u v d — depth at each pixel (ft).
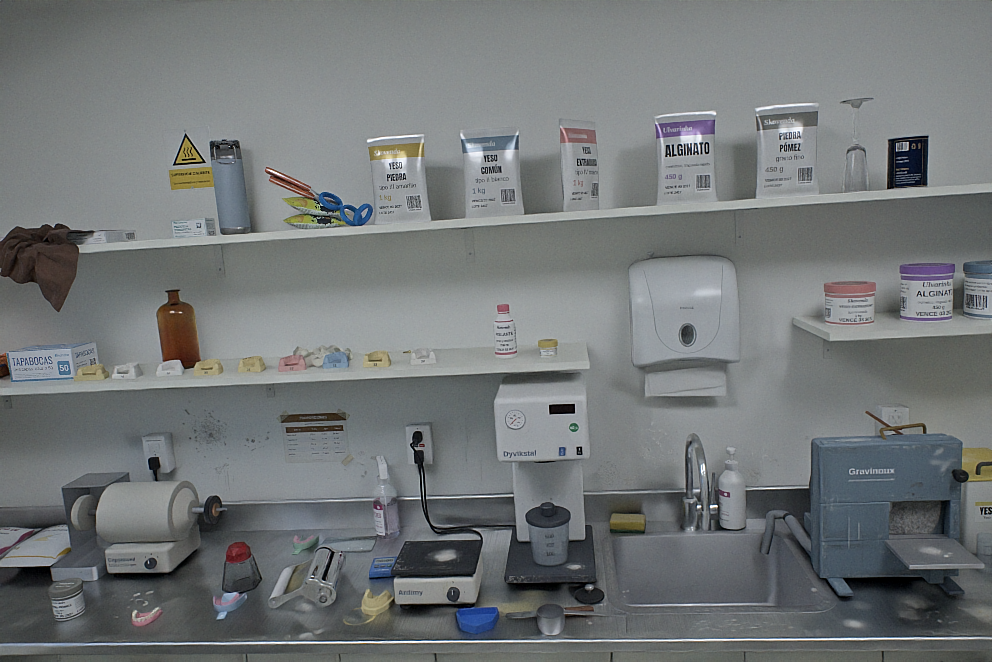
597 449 6.673
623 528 6.393
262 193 6.591
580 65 6.157
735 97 6.080
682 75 6.093
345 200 6.529
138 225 6.750
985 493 5.527
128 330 6.924
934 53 5.884
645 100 6.152
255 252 6.685
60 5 6.476
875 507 5.198
